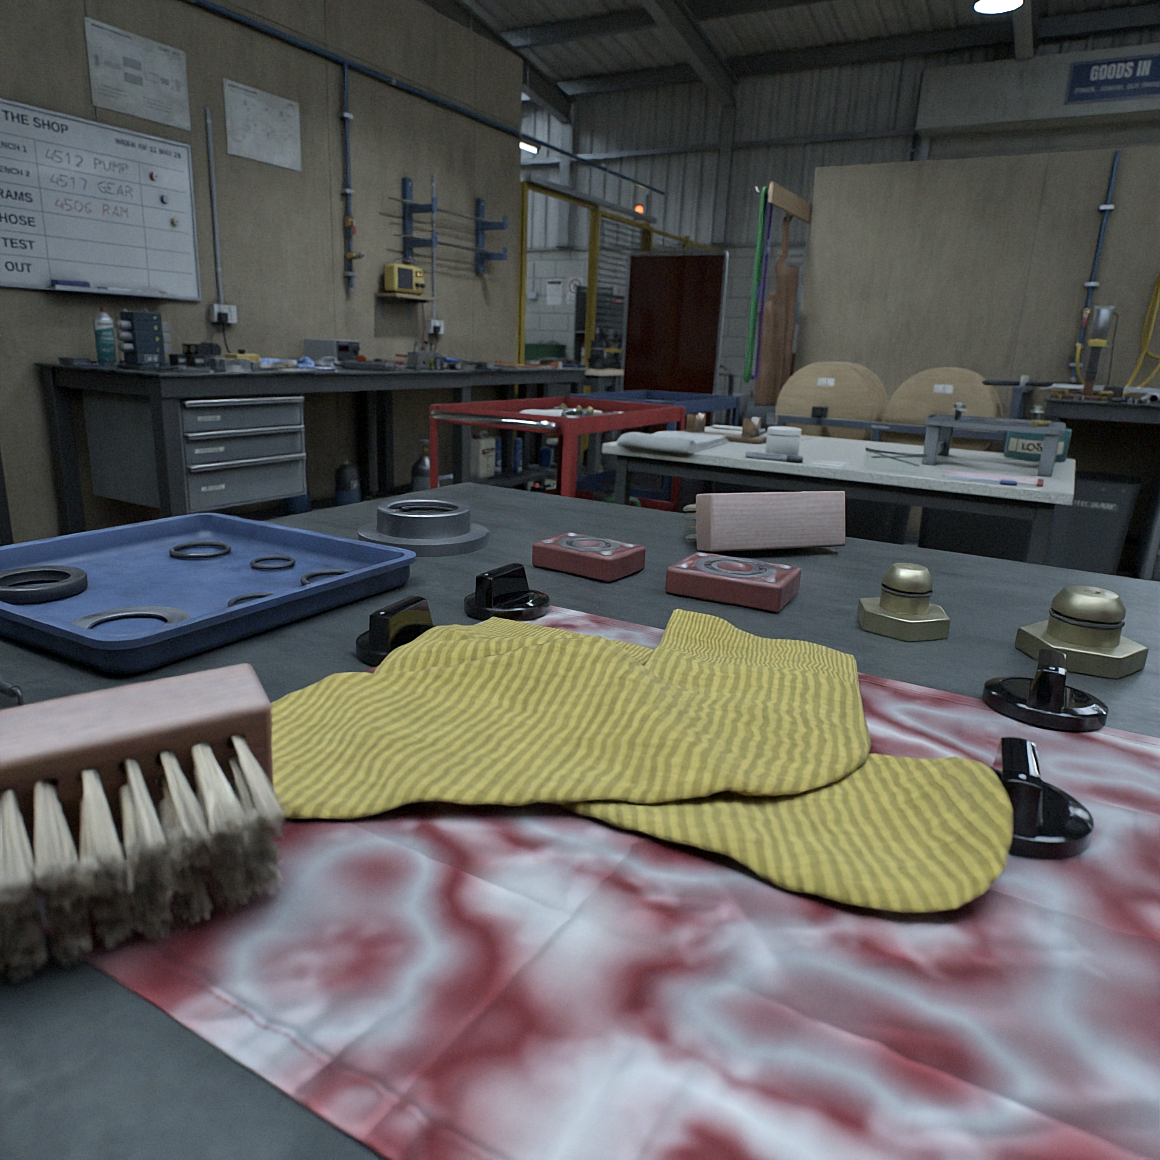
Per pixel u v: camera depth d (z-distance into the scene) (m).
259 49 3.760
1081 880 0.255
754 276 4.479
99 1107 0.168
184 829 0.205
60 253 3.173
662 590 0.545
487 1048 0.185
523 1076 0.179
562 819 0.276
